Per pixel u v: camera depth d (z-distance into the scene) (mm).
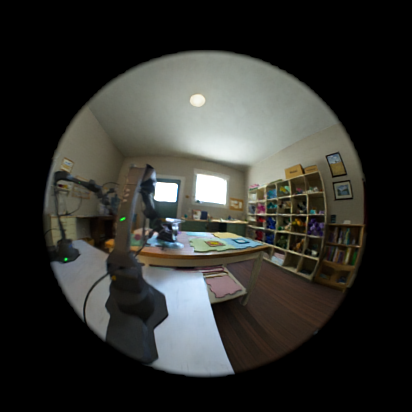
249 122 1069
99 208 1204
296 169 1020
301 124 489
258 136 1371
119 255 133
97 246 1052
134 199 189
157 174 2423
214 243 679
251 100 563
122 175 2068
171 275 341
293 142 1049
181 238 797
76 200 541
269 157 1944
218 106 840
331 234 429
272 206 1672
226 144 1909
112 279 105
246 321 391
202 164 2800
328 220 576
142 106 597
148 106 650
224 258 562
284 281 836
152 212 440
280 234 1554
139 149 1908
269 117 771
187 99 690
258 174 2480
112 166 1565
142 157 2248
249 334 231
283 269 1125
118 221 155
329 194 543
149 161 2329
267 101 457
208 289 731
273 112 621
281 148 1438
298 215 1122
